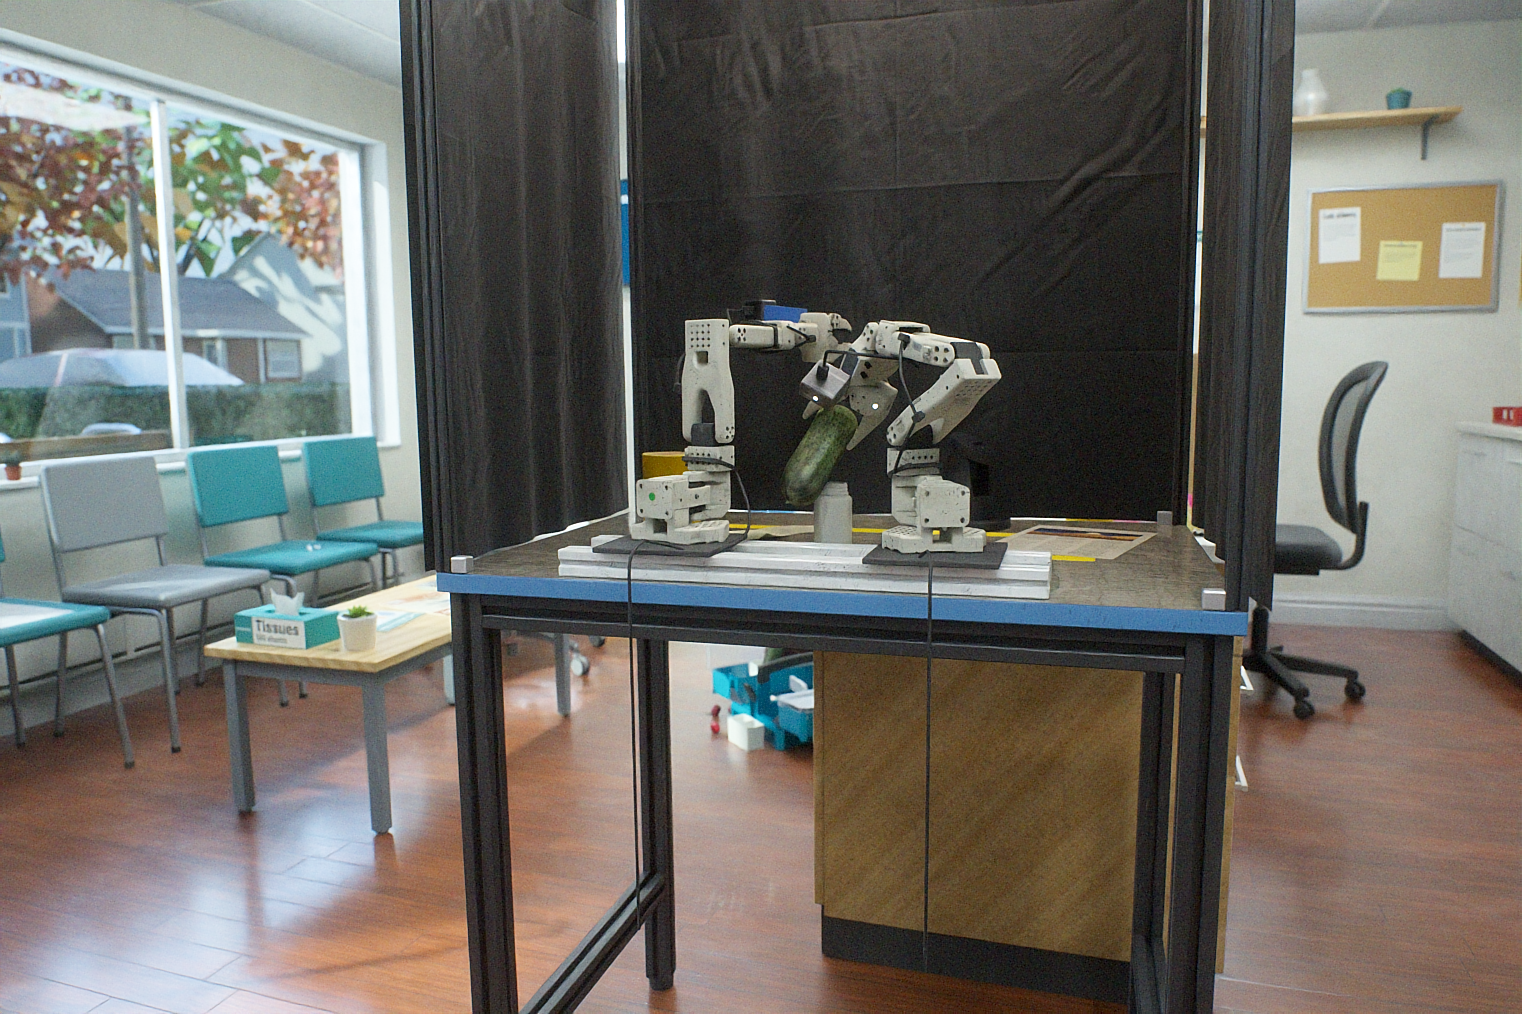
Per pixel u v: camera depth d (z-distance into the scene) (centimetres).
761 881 223.1
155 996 181.1
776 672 331.5
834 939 192.9
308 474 417.3
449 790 273.9
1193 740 100.7
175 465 375.2
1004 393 159.9
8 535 318.6
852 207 162.8
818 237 165.2
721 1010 177.3
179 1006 178.2
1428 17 393.5
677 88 169.2
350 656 242.9
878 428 166.5
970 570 105.1
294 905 213.6
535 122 144.2
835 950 193.1
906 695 182.7
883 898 188.6
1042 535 143.9
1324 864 226.1
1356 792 264.6
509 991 130.3
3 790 273.7
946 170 158.3
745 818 255.2
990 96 155.2
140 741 311.8
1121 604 101.0
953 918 184.8
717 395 121.4
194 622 377.8
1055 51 152.6
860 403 123.2
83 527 317.5
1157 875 156.1
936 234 159.9
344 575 452.6
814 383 116.6
